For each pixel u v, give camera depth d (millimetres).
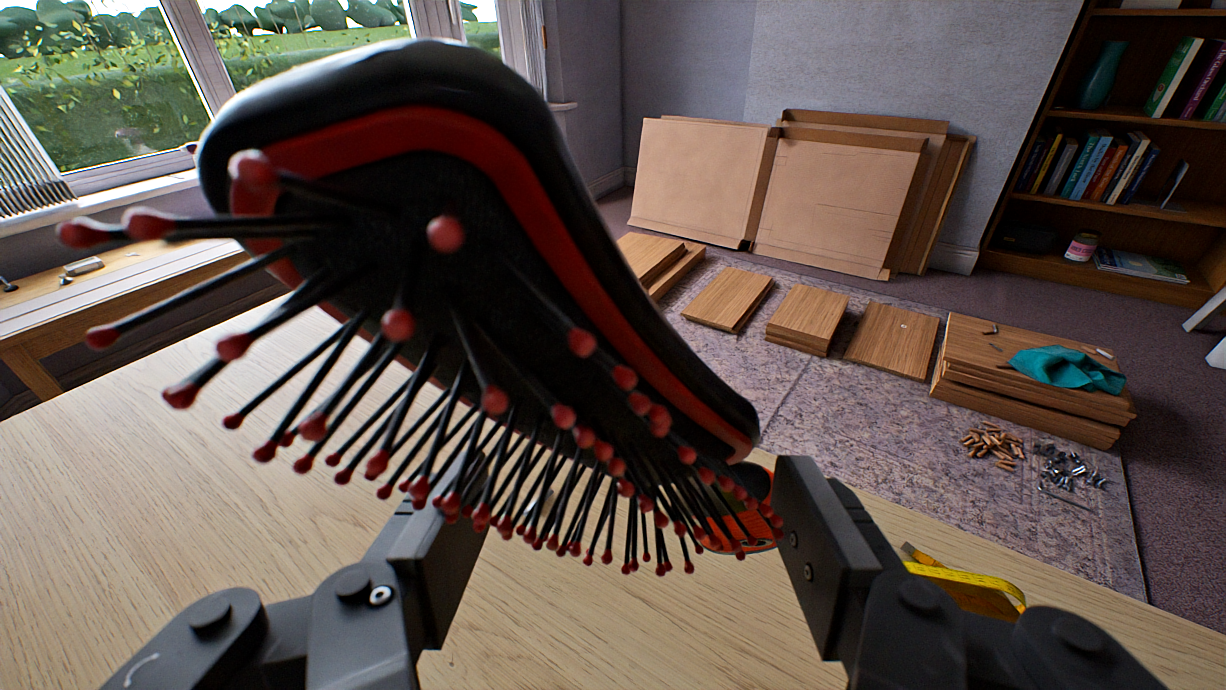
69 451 537
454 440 534
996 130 1821
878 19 1844
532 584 398
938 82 1843
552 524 113
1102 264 1942
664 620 371
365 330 69
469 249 55
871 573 78
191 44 1635
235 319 763
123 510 469
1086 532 1090
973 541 415
